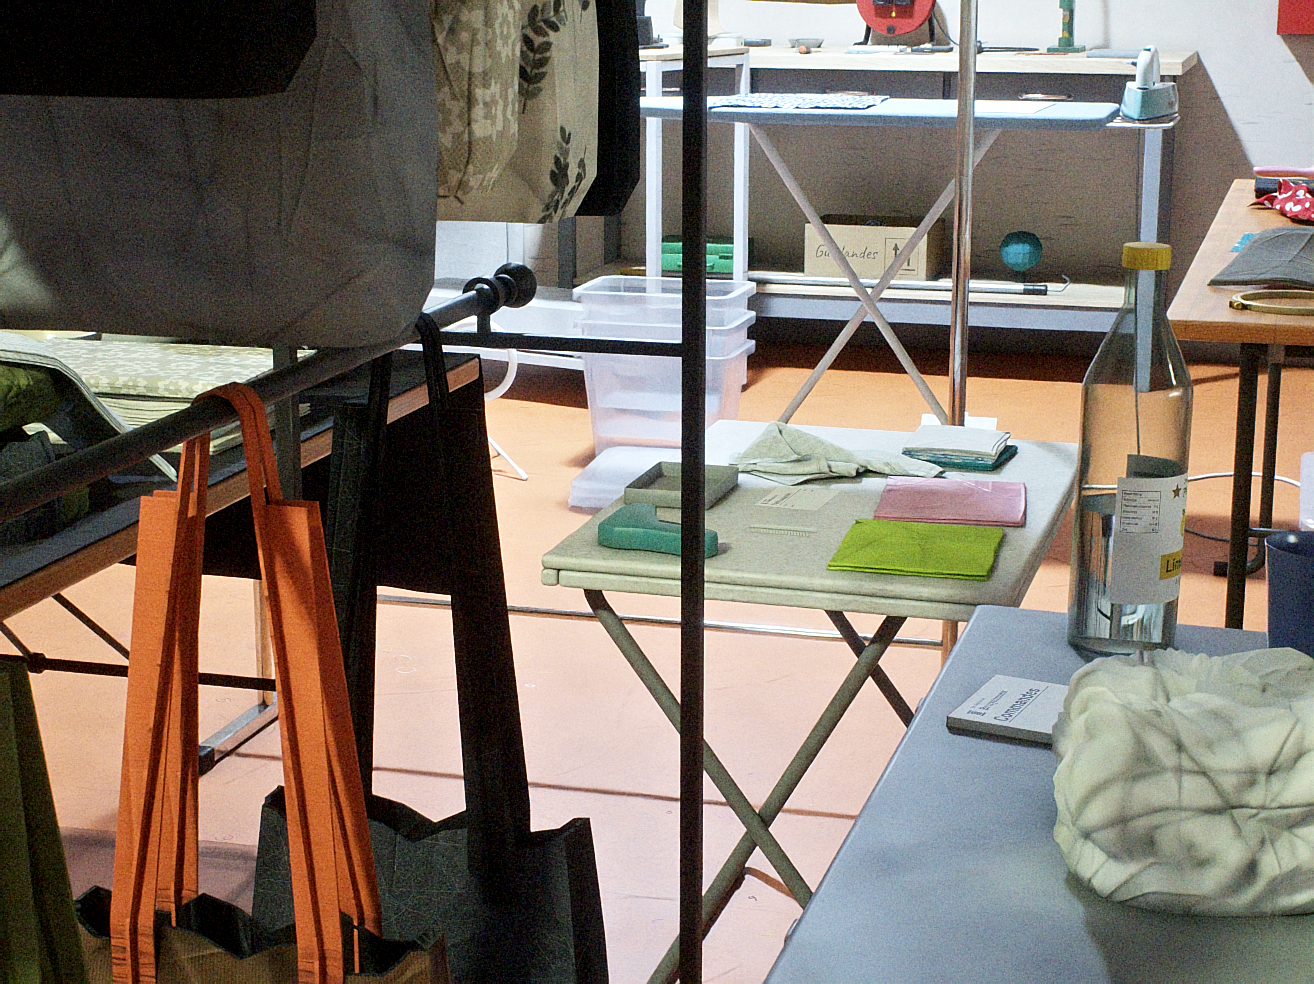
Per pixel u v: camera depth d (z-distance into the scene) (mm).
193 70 982
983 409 6355
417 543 2899
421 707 3936
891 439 3118
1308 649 1655
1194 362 7038
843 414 6290
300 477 1725
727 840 3365
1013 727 1607
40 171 1182
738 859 2634
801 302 6812
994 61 6444
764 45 6999
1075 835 1362
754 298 6847
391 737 3791
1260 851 1311
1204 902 1321
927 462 2923
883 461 2914
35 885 1035
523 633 4347
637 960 2975
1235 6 6815
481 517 1522
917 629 4372
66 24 982
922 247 6858
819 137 7232
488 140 1258
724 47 6345
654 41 7075
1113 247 7061
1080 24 6945
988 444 2975
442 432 1520
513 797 1599
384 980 1300
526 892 1563
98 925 1394
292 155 1134
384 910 1588
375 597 1585
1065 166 7048
